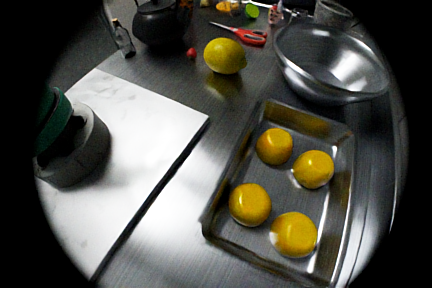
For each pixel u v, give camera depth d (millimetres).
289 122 282
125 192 228
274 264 190
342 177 220
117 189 230
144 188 231
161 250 204
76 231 199
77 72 1430
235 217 205
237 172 251
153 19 358
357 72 327
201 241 171
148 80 370
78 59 1380
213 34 470
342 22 397
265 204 193
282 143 233
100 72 374
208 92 344
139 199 223
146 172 243
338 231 178
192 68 387
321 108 318
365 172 249
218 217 221
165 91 349
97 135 240
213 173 256
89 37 1371
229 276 188
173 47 439
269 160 247
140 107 308
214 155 271
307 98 306
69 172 210
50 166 199
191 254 202
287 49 353
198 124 285
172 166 251
